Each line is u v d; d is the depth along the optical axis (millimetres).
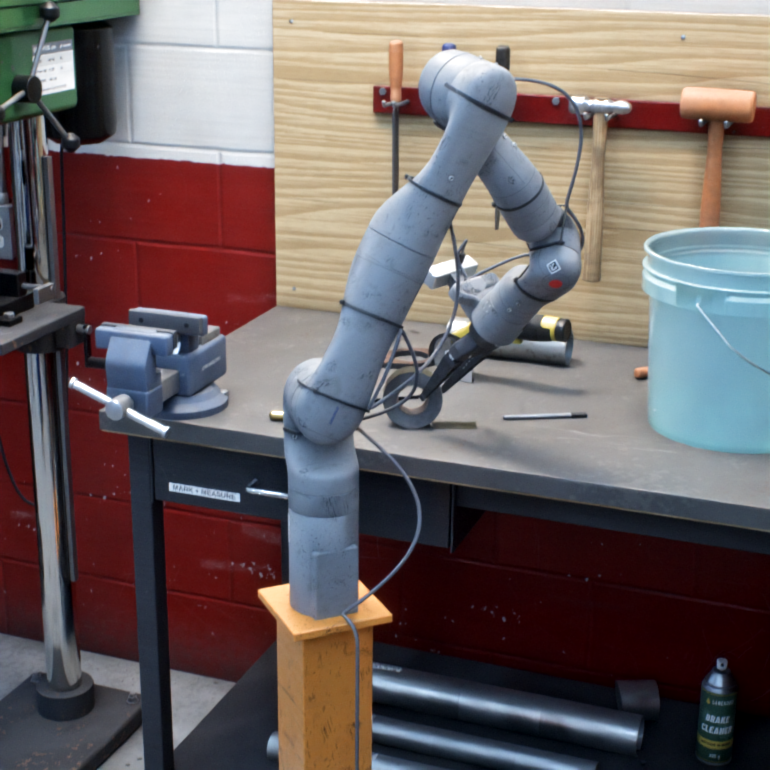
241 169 2884
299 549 1871
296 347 2653
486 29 2602
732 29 2452
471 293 2093
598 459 2137
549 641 2951
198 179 2925
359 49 2699
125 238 3027
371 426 2261
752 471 2097
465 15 2609
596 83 2561
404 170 2738
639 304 2652
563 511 2147
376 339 1776
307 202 2829
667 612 2838
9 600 3437
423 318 2814
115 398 2153
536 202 1869
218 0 2794
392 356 1788
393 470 2160
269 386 2441
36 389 2819
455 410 2335
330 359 1775
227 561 3178
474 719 2751
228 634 3236
